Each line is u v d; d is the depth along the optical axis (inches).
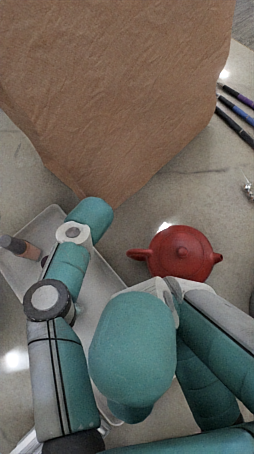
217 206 15.18
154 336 2.08
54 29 5.20
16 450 9.21
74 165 9.32
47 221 15.83
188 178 15.91
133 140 11.46
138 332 2.07
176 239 12.38
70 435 2.53
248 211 14.89
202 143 16.55
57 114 7.18
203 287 3.56
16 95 5.83
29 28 4.82
